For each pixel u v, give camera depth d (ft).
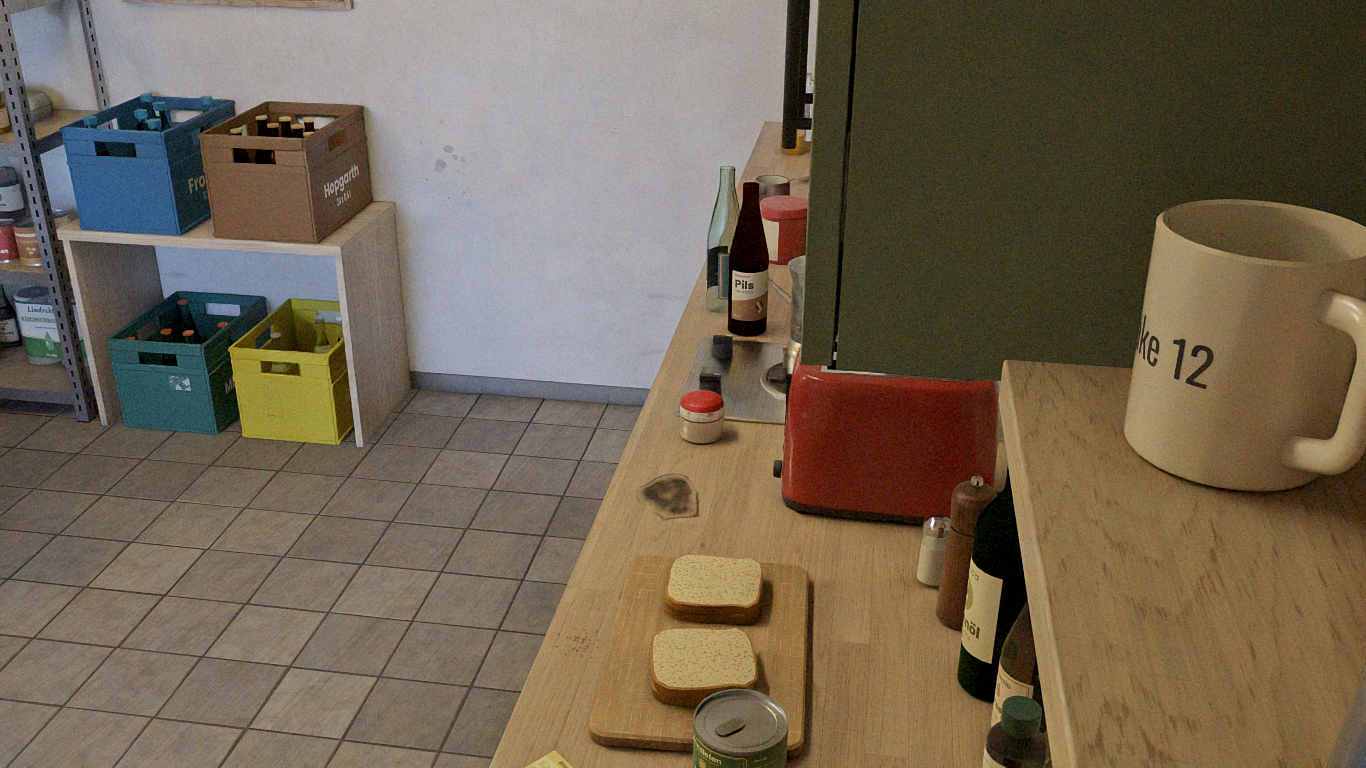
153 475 11.683
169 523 10.926
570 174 12.106
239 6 11.934
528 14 11.526
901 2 2.014
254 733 8.514
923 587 4.850
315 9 11.827
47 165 12.975
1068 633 1.370
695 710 3.789
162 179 11.329
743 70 11.425
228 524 10.923
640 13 11.359
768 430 6.026
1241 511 1.602
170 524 10.911
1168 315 1.623
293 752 8.351
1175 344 1.621
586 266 12.481
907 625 4.630
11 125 12.026
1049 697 1.338
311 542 10.665
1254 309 1.537
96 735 8.490
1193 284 1.576
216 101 12.314
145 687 8.944
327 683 8.994
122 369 12.254
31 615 9.718
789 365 6.345
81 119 11.544
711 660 4.229
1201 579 1.464
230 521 10.963
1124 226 2.107
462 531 10.838
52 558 10.427
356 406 12.009
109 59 12.373
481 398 13.177
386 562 10.400
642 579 4.798
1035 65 2.022
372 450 12.141
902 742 4.063
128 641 9.427
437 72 11.894
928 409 5.019
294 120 12.266
